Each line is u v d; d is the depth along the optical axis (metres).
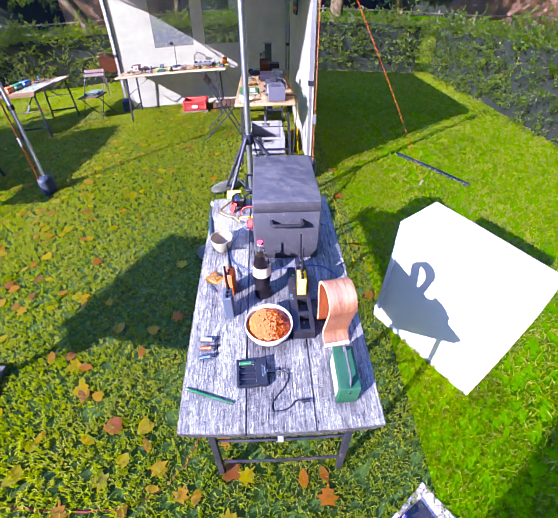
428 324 1.760
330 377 1.016
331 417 0.918
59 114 5.855
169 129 4.683
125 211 3.071
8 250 2.671
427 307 1.719
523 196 3.244
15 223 3.002
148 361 1.892
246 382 1.000
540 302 1.204
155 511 1.286
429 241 1.518
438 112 5.328
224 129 4.613
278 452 1.492
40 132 5.147
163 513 1.283
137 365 1.841
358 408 0.935
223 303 1.140
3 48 6.981
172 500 1.319
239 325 1.174
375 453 1.485
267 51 4.390
